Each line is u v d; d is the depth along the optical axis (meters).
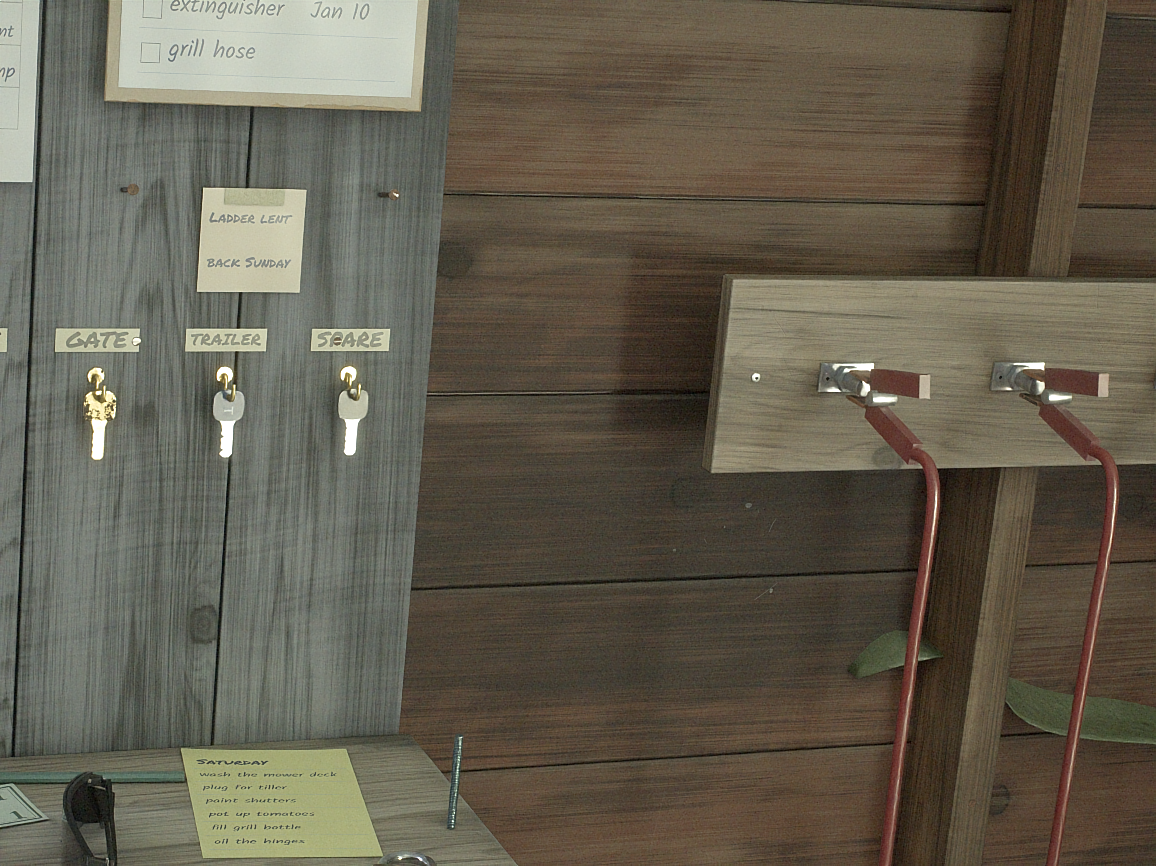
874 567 2.387
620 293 2.219
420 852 1.906
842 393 2.196
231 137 1.928
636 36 2.158
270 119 1.935
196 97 1.892
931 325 2.209
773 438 2.184
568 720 2.314
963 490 2.359
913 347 2.208
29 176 1.876
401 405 2.036
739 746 2.386
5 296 1.901
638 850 2.380
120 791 1.957
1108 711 2.513
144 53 1.870
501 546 2.245
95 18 1.868
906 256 2.308
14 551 1.957
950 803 2.387
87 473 1.960
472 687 2.271
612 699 2.325
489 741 2.292
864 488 2.359
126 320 1.938
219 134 1.924
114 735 2.026
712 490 2.304
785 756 2.409
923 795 2.432
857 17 2.225
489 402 2.203
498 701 2.284
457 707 2.271
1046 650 2.483
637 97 2.173
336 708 2.088
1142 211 2.386
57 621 1.984
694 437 2.283
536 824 2.334
